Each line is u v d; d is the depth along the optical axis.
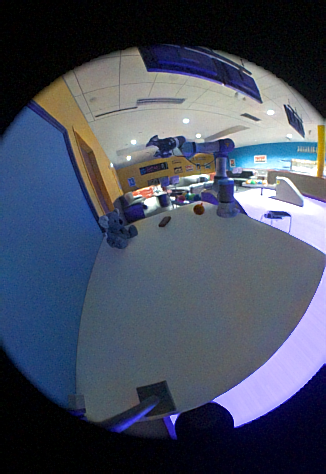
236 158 8.324
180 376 0.124
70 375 0.101
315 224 1.337
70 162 0.462
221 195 0.548
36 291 0.150
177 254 0.424
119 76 0.561
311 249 0.238
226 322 0.192
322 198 1.950
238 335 0.161
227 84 0.503
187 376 0.122
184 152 0.461
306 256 0.230
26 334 0.078
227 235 0.448
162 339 0.193
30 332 0.088
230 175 5.747
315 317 0.428
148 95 1.171
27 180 0.167
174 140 0.453
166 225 0.666
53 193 0.300
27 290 0.126
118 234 0.573
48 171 0.268
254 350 0.125
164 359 0.156
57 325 0.162
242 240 0.397
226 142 0.396
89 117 1.241
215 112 2.041
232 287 0.257
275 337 0.125
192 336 0.187
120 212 3.116
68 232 0.364
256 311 0.186
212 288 0.273
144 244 0.541
